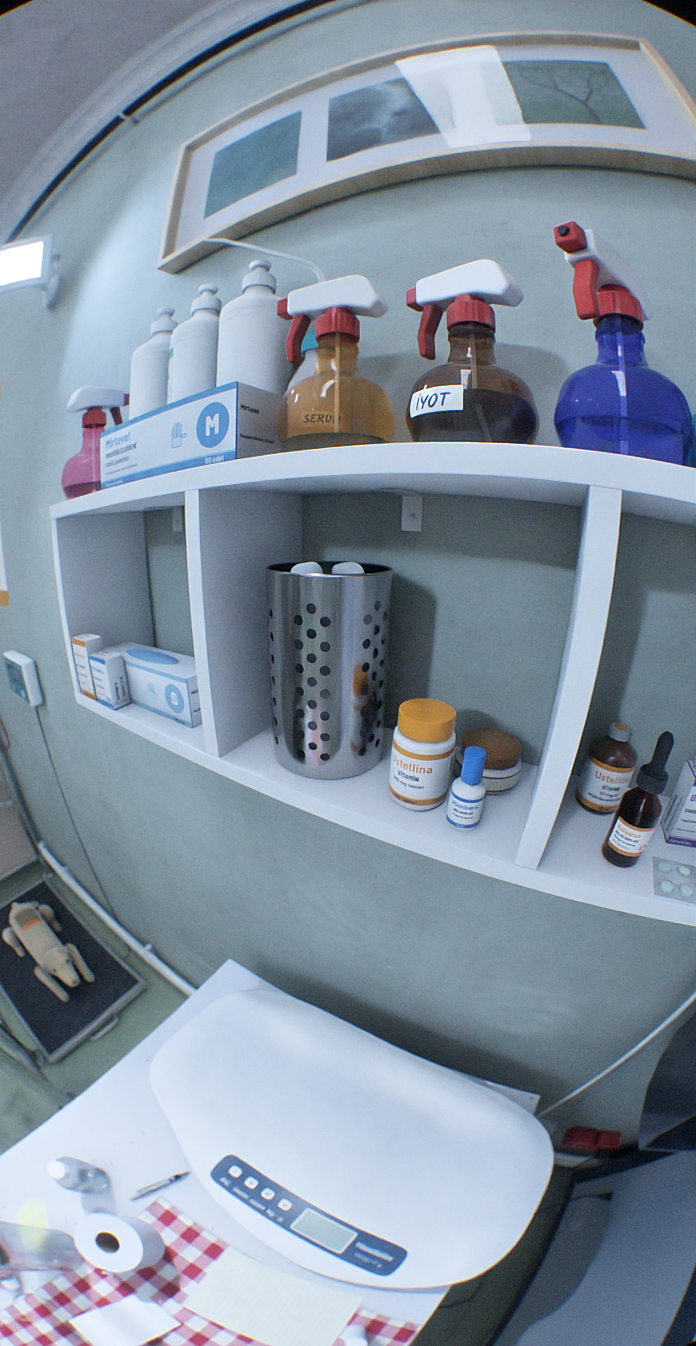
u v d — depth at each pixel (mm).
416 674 412
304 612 304
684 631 268
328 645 322
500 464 188
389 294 288
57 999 1122
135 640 586
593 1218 282
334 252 289
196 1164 317
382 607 321
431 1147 362
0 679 1264
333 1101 450
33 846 1711
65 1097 744
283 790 349
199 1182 306
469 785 282
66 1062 918
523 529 316
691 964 323
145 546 563
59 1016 1054
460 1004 543
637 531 267
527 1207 221
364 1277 152
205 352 334
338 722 335
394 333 304
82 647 471
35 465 701
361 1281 146
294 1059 521
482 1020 532
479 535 338
